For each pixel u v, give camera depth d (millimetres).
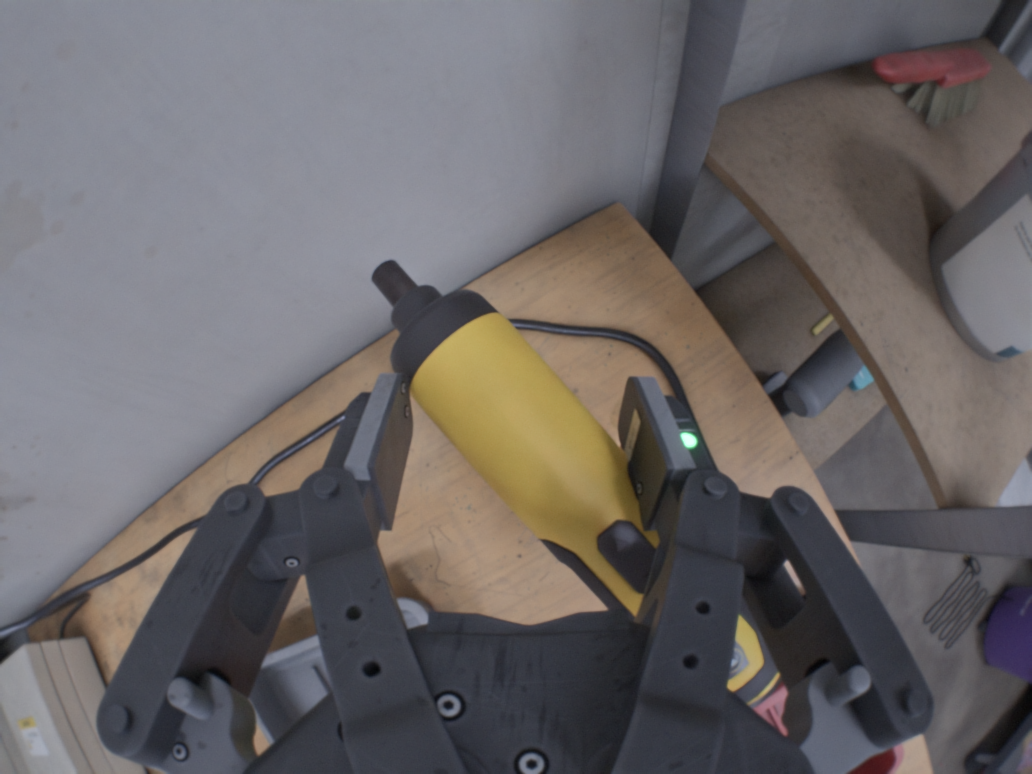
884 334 195
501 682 51
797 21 186
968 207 156
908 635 840
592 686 51
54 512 217
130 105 86
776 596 78
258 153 137
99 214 108
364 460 86
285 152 145
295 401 305
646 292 285
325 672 250
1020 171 101
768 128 238
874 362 194
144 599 287
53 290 113
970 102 212
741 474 248
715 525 73
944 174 210
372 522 87
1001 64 228
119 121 87
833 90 241
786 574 83
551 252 302
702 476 83
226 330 210
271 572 77
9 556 203
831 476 1020
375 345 305
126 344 167
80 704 217
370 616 53
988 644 679
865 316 199
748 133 239
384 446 93
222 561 61
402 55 134
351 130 154
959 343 183
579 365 280
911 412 182
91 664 264
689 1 155
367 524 72
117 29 61
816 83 244
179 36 78
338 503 75
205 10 76
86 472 215
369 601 55
